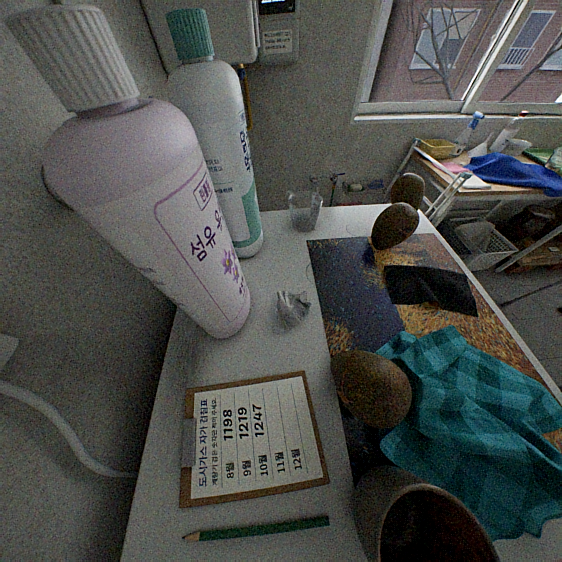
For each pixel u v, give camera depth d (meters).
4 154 0.139
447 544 0.126
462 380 0.221
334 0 0.627
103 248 0.238
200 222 0.132
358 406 0.165
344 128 1.007
